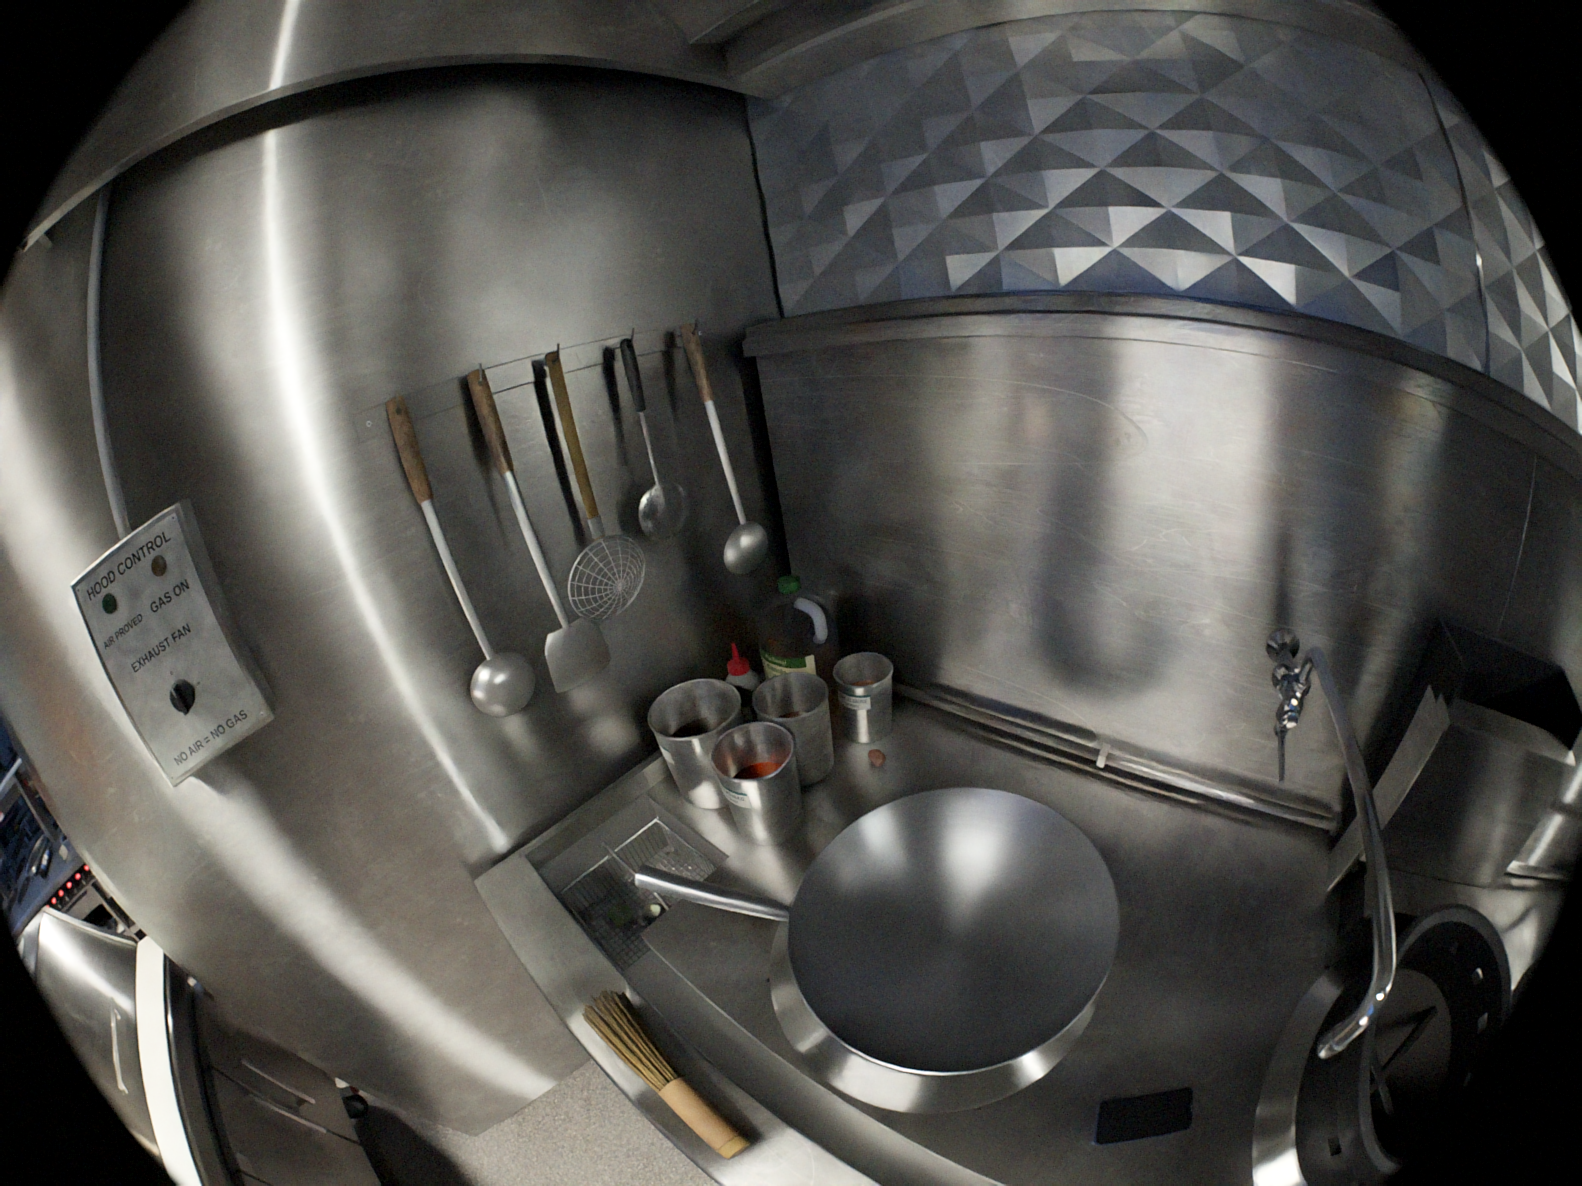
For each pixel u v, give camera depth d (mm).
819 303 945
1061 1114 335
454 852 714
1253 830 574
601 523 790
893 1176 344
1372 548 369
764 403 1005
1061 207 571
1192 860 582
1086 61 388
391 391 534
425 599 637
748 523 959
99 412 178
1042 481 705
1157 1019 396
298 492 467
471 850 739
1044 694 857
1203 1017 365
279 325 383
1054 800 774
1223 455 499
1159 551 618
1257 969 379
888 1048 422
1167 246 493
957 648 953
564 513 781
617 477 838
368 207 412
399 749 631
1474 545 220
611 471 827
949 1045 421
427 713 662
